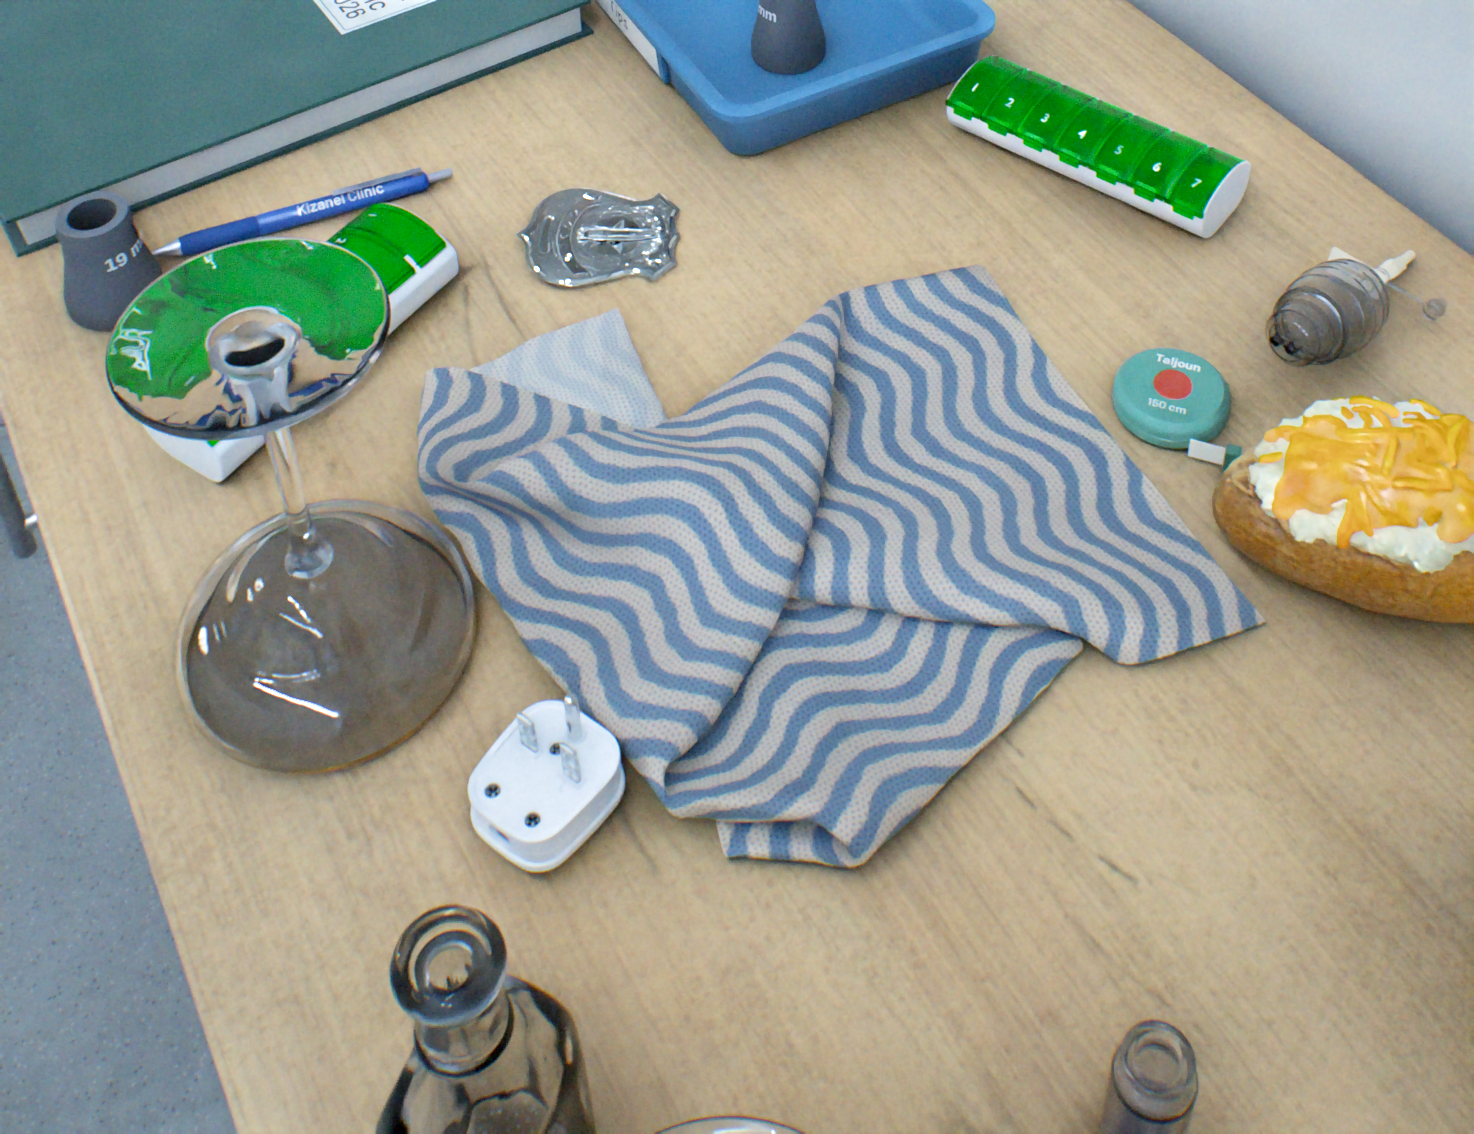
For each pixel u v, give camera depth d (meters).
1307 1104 0.517
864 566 0.650
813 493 0.670
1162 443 0.711
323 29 0.920
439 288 0.785
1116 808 0.591
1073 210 0.834
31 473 0.712
